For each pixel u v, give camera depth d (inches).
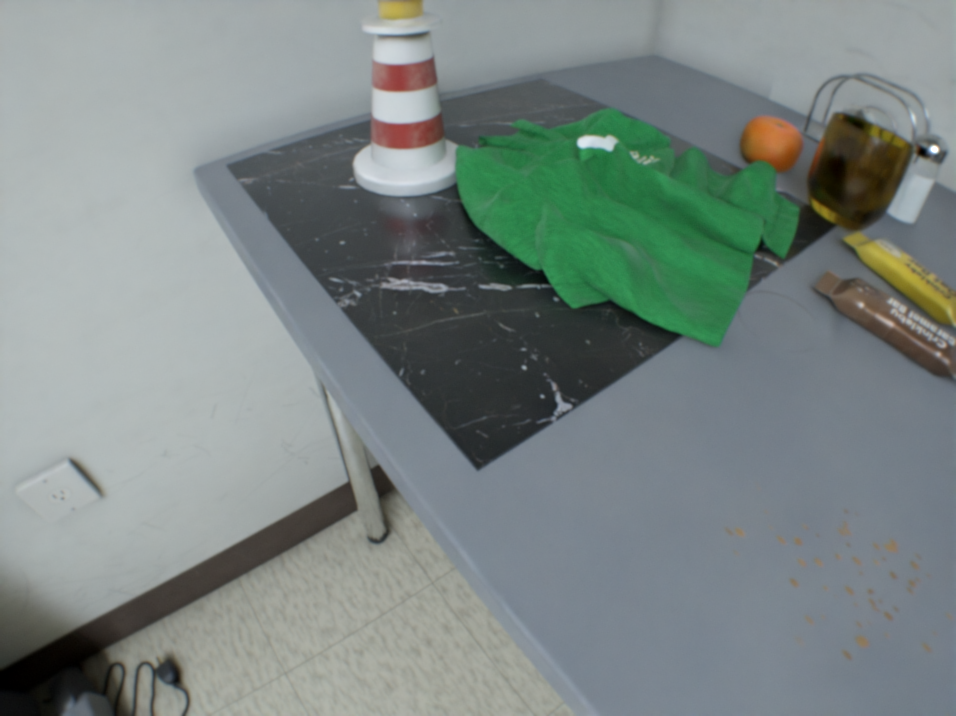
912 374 11.30
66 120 14.53
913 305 13.23
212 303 22.79
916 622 7.19
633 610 7.81
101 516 25.22
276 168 17.79
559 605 7.90
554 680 7.43
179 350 23.04
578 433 10.23
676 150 19.12
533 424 10.21
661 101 23.44
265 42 17.39
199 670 31.00
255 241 14.80
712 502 9.12
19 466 20.30
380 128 15.54
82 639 29.23
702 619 7.64
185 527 29.98
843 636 7.19
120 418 22.88
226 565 34.54
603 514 9.02
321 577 36.47
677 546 8.55
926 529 8.40
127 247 18.73
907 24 18.00
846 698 6.50
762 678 6.88
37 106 13.64
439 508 9.10
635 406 10.69
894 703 6.36
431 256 13.98
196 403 25.39
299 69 18.87
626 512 9.03
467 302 12.69
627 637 7.51
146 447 24.83
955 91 17.69
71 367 19.79
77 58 13.62
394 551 38.09
